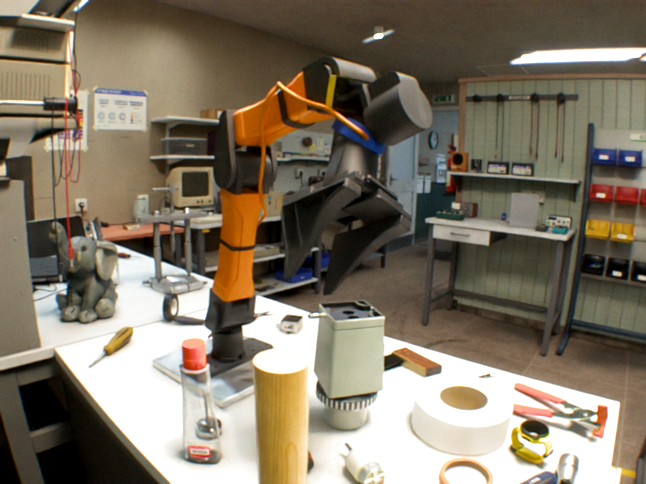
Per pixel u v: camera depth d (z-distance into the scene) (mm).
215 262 2876
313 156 4274
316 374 634
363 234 462
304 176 4386
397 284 4133
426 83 5748
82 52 2498
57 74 836
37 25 768
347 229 5137
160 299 1199
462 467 511
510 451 537
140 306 1127
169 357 794
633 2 2215
